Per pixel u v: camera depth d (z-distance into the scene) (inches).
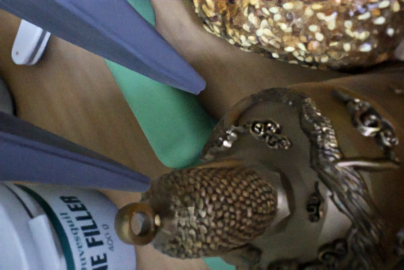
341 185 5.35
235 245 5.20
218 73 11.72
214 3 10.35
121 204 13.40
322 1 8.71
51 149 3.66
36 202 12.18
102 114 13.96
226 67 11.59
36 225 11.04
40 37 15.12
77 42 4.51
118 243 12.67
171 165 11.52
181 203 4.87
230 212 4.98
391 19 8.56
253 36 9.75
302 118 5.81
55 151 3.68
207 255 5.06
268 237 5.74
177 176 5.10
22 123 4.31
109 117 13.79
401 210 5.51
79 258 11.77
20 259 10.78
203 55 11.99
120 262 12.55
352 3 8.49
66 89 14.91
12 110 16.19
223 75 11.63
